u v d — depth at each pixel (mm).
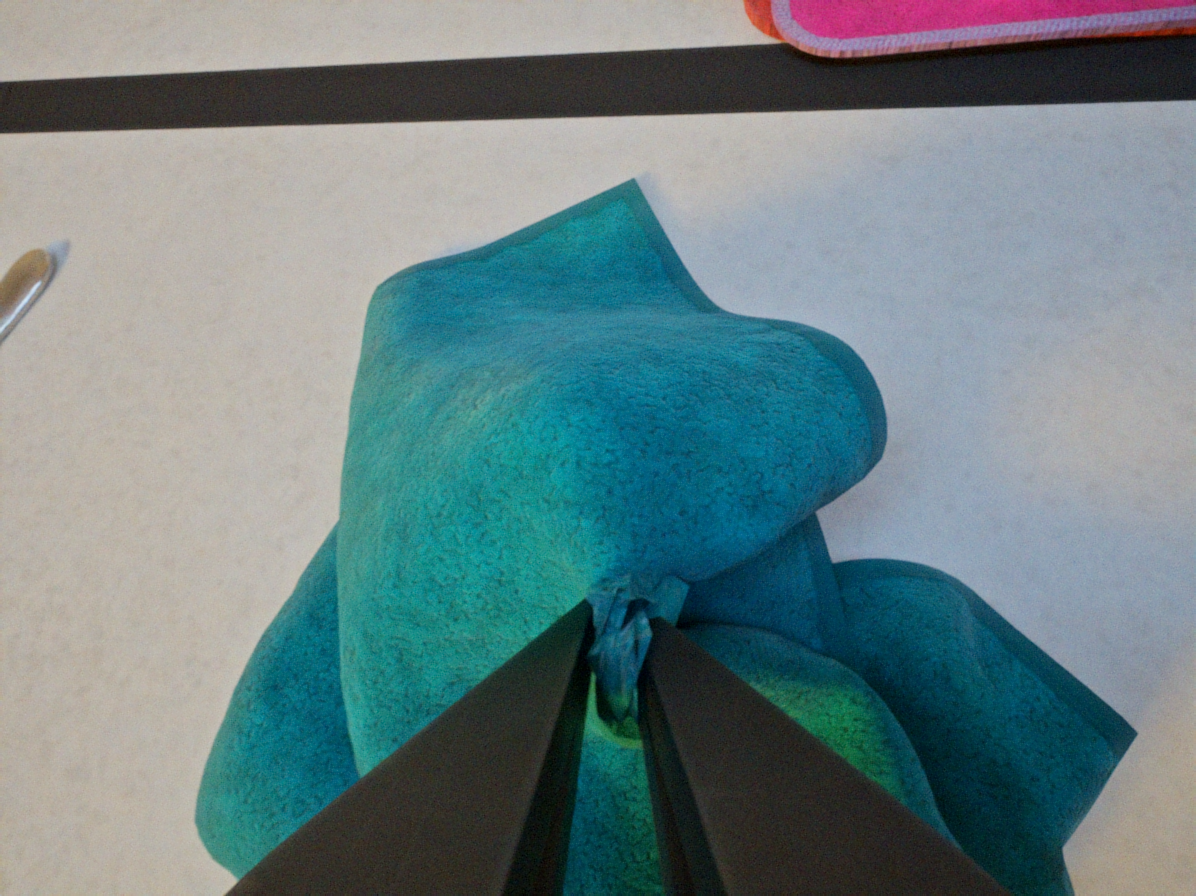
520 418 99
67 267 214
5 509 186
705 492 95
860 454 106
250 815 125
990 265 160
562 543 94
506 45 213
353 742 119
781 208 175
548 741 62
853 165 176
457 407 115
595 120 196
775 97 187
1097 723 119
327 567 146
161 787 153
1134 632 129
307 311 191
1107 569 134
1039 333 152
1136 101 167
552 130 198
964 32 176
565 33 210
